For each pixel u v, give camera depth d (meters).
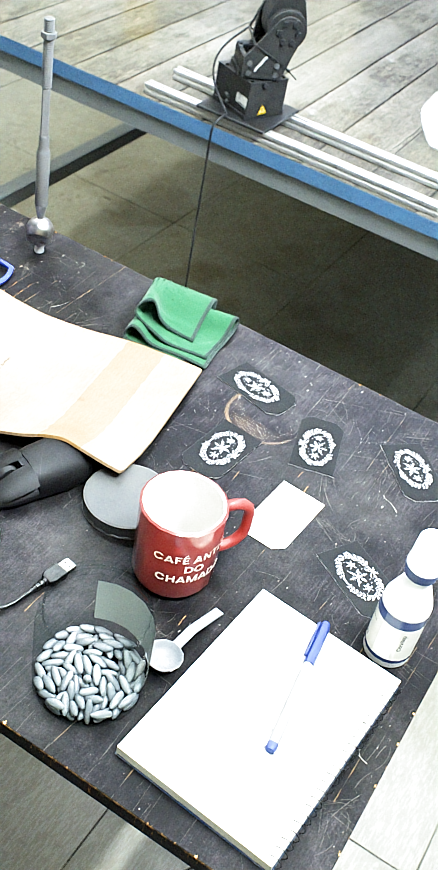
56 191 2.856
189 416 1.082
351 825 0.761
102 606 0.830
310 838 0.747
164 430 1.058
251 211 2.965
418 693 0.862
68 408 1.036
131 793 0.749
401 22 2.318
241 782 0.759
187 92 1.819
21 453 0.952
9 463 0.942
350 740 0.803
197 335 1.182
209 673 0.827
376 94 1.967
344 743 0.800
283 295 2.656
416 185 1.697
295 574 0.939
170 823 0.737
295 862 0.731
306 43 2.110
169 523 0.924
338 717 0.817
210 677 0.825
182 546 0.836
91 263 1.271
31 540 0.915
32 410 1.028
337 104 1.896
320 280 2.744
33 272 1.234
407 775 1.647
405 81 2.045
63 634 0.831
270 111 1.735
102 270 1.263
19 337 1.122
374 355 2.523
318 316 2.611
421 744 1.696
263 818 0.741
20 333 1.127
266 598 0.897
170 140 1.806
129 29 1.997
